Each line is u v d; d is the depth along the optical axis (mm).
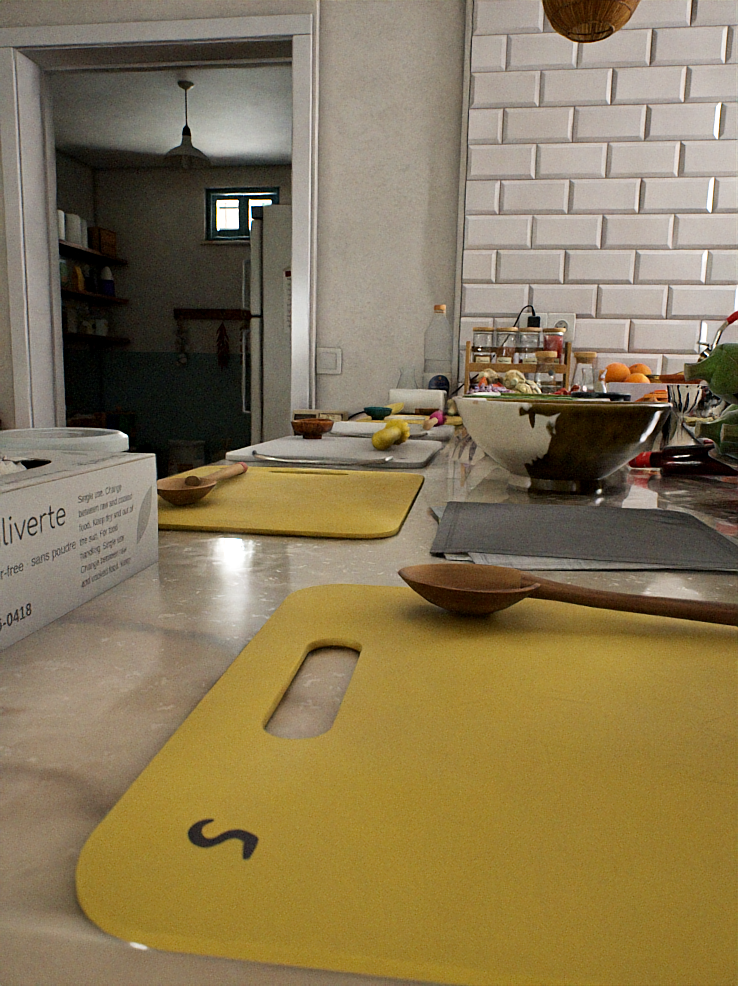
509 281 2302
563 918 148
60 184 5495
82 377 5913
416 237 2352
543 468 711
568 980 134
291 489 688
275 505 603
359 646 298
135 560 406
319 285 2420
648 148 2184
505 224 2275
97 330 5812
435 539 498
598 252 2250
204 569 420
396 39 2273
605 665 281
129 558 399
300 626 316
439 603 331
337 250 2395
